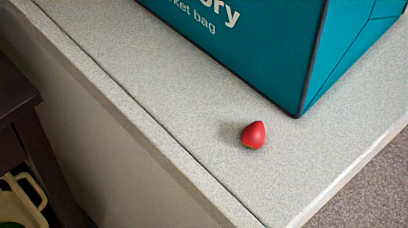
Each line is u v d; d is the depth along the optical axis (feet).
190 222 2.439
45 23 2.234
